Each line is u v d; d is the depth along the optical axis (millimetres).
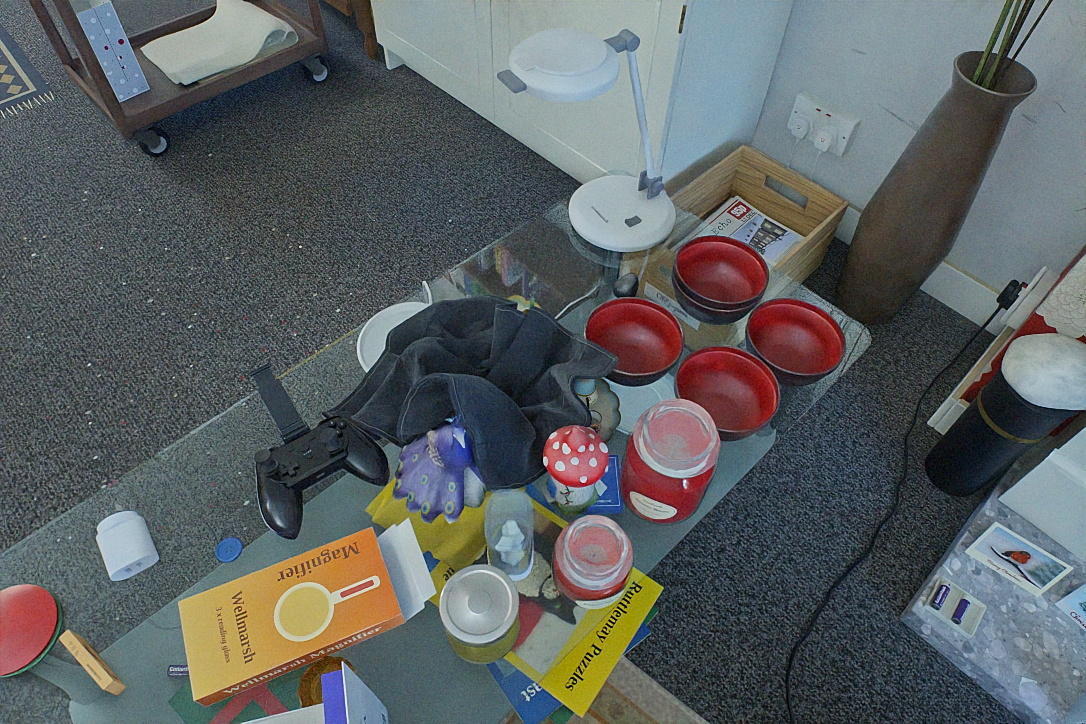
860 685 1061
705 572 1165
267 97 1958
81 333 1438
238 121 1888
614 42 829
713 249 967
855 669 1075
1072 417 1127
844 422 1349
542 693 900
